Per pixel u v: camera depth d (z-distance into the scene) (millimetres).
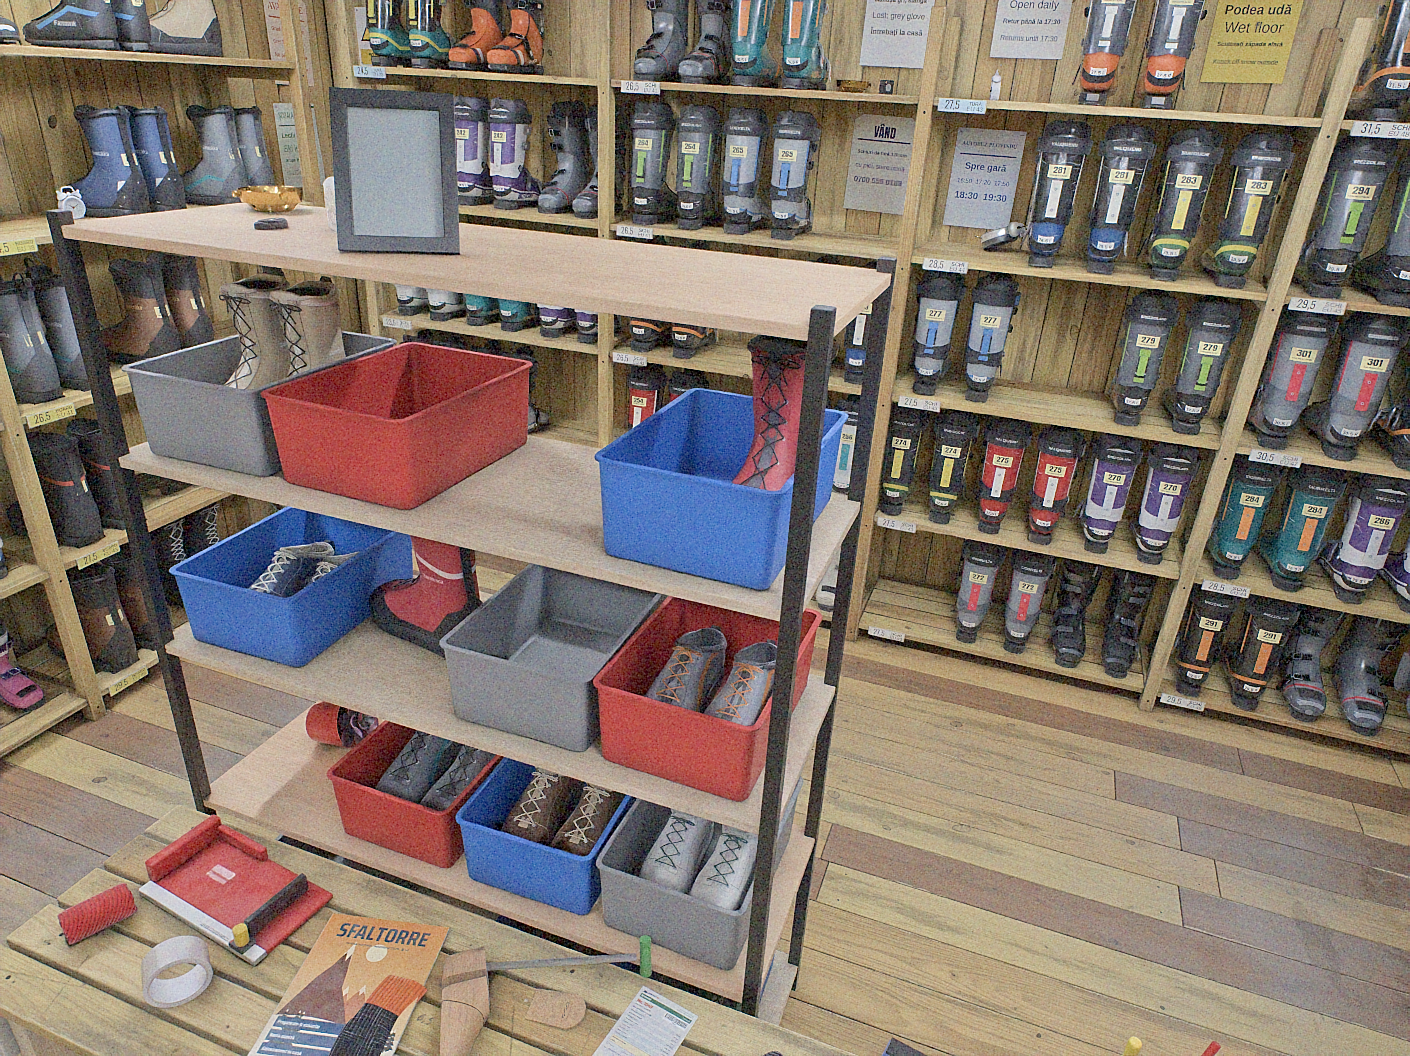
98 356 1455
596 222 3049
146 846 1715
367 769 1822
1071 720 2974
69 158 2742
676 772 1405
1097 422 2767
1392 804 2686
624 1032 1427
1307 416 2743
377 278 1200
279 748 1993
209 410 1447
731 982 1528
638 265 1305
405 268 1200
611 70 2843
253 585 1749
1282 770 2801
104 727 2706
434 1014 1439
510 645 1682
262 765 1942
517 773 1826
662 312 1078
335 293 1579
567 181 3216
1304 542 2693
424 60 3101
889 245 2905
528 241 1447
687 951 1559
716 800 1389
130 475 1549
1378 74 2226
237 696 2869
